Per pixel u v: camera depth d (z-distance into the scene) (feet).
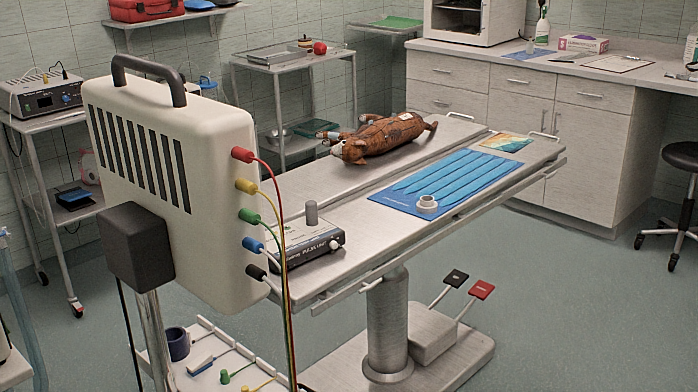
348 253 5.261
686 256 10.348
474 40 11.664
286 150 11.707
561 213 11.455
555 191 11.145
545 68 10.414
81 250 10.684
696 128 10.739
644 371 7.894
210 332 3.931
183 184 2.583
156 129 2.597
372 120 7.148
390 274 6.953
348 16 13.656
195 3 10.284
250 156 2.440
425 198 5.942
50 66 9.467
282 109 13.062
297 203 6.166
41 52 9.315
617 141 10.023
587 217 10.865
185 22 10.885
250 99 12.388
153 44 10.574
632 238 10.946
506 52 11.255
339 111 14.312
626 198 10.704
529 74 10.733
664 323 8.760
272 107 12.852
